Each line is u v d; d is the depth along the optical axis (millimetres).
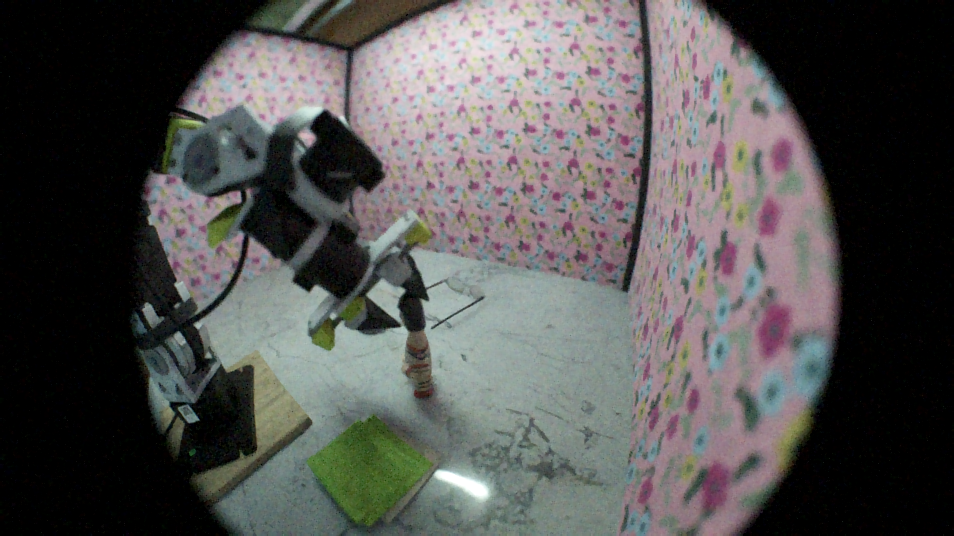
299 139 160
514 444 250
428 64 620
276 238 139
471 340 434
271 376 285
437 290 611
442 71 614
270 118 563
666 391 189
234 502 116
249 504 123
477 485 203
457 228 814
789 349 54
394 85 702
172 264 383
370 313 243
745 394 76
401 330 453
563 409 294
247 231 127
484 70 564
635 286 516
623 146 501
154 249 114
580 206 613
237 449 161
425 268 746
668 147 303
